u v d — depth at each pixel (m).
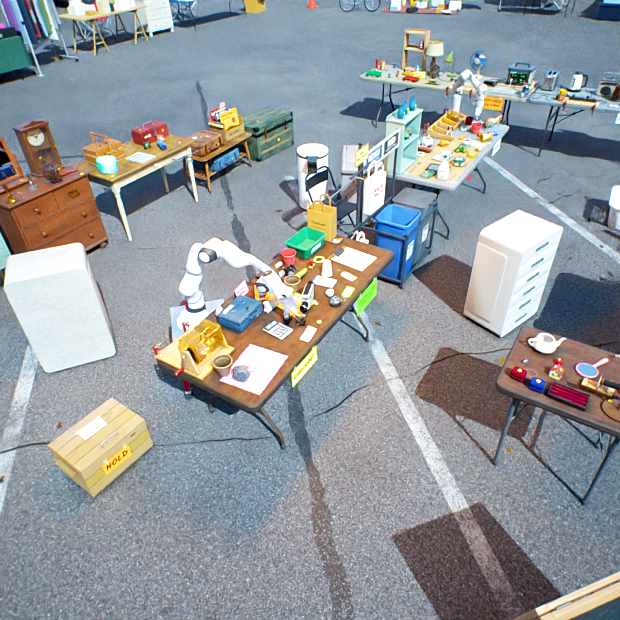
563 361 3.052
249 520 3.093
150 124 5.905
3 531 3.086
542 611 1.868
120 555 2.953
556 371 2.916
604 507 3.128
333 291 3.580
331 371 4.038
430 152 5.529
